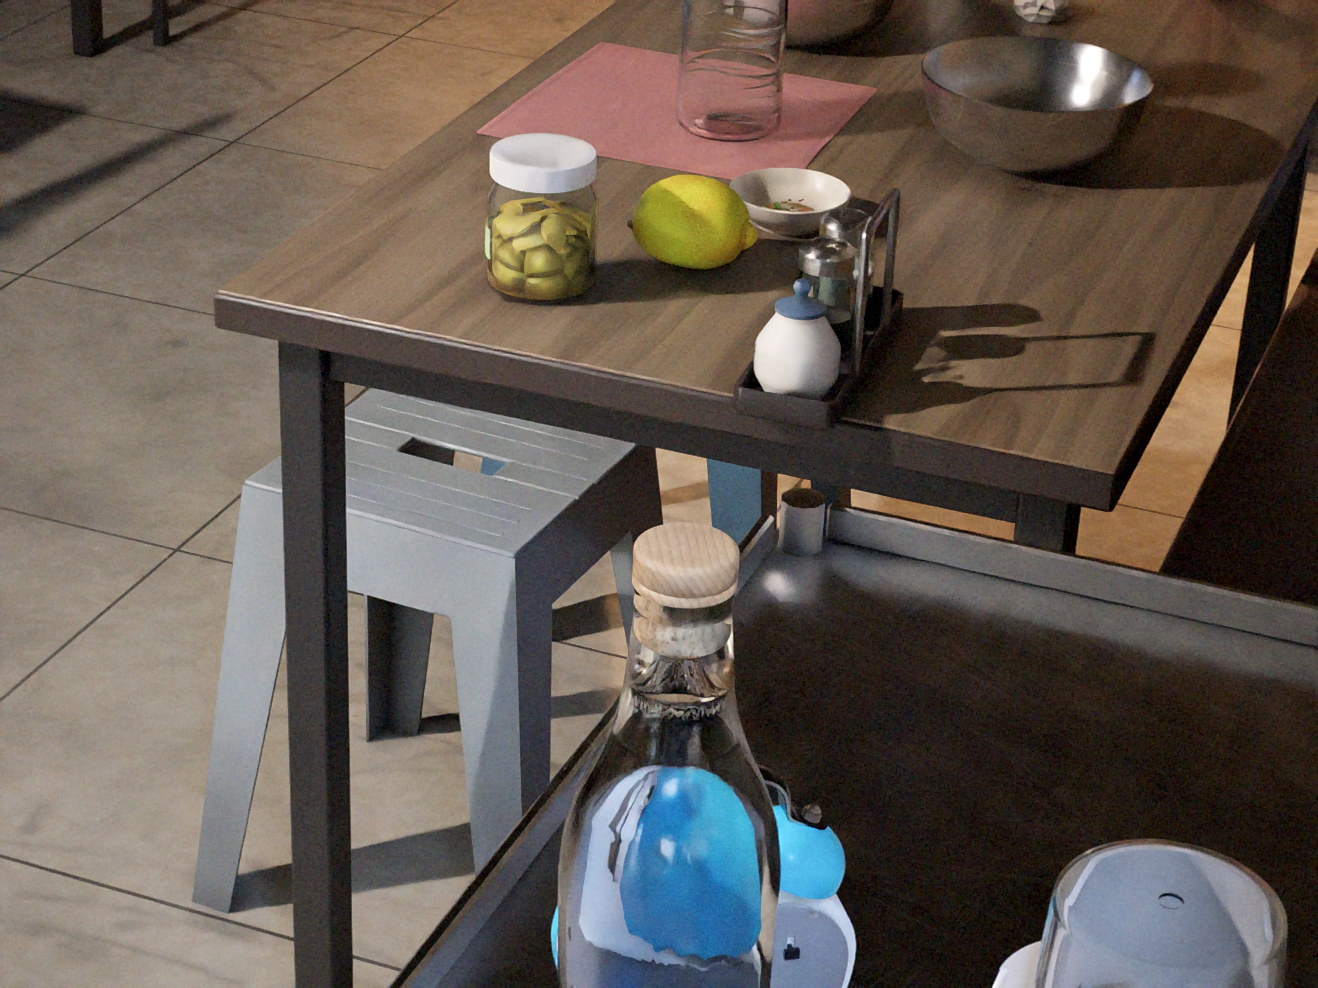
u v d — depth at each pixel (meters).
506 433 2.520
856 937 1.203
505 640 2.351
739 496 2.848
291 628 2.245
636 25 2.696
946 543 1.496
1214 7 2.825
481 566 2.337
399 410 2.551
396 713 2.871
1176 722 1.371
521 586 2.339
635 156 2.373
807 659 1.410
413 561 2.366
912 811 1.292
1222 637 1.447
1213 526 2.394
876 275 2.166
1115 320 2.108
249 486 2.416
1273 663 1.426
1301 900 1.241
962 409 1.957
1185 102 2.561
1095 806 1.302
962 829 1.280
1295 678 1.413
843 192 2.256
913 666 1.408
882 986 1.173
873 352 2.005
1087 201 2.327
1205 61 2.670
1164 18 2.785
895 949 1.197
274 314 2.075
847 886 1.237
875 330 2.063
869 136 2.445
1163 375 2.022
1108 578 1.468
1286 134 2.495
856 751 1.335
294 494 2.185
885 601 1.467
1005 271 2.184
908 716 1.366
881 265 2.185
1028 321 2.099
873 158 2.397
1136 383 2.008
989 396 1.978
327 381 2.137
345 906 2.387
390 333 2.045
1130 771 1.330
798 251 2.203
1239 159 2.432
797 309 1.914
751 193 2.272
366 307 2.071
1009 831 1.280
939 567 1.502
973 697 1.384
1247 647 1.439
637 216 2.139
